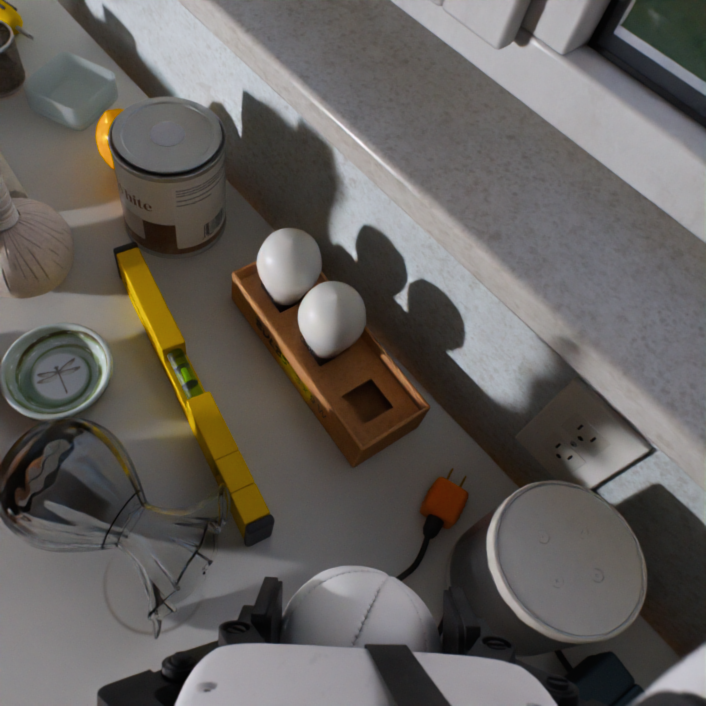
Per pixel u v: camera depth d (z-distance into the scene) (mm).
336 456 584
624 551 440
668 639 560
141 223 642
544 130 503
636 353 404
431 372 645
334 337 543
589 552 437
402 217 554
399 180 468
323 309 537
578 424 501
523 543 436
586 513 451
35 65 811
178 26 694
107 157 683
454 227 448
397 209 554
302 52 525
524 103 515
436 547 551
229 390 608
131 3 755
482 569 449
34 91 787
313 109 507
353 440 547
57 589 507
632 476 492
